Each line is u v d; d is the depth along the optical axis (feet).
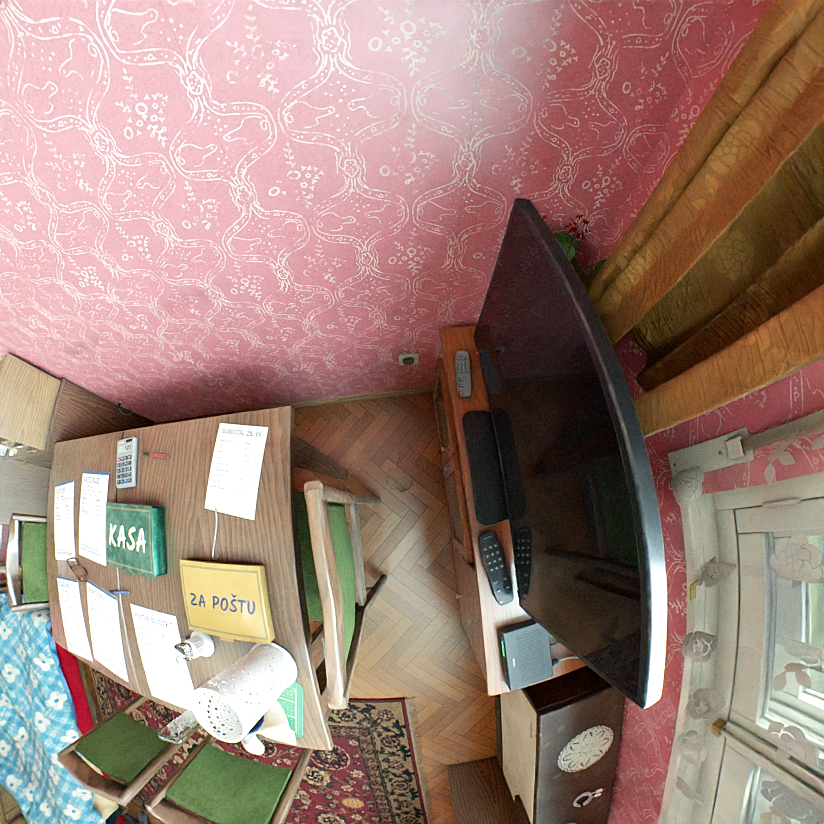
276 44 0.470
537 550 1.480
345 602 1.442
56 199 0.544
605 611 0.790
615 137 0.935
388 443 4.404
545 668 1.608
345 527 1.995
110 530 1.429
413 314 2.740
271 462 1.818
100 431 2.854
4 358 1.136
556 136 1.035
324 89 0.760
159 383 3.063
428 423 4.505
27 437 1.458
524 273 1.299
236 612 1.387
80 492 1.659
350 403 4.627
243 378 3.439
